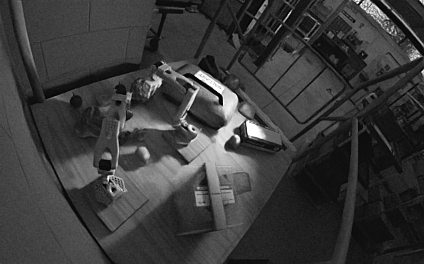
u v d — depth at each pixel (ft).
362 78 19.578
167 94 2.815
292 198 5.266
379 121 4.215
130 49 3.119
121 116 1.701
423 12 7.728
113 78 2.653
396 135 3.989
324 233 5.053
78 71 2.583
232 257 3.514
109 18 2.277
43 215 0.550
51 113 1.866
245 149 3.105
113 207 1.680
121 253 1.508
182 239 1.873
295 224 4.757
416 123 12.494
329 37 19.060
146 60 5.688
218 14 3.192
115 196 1.562
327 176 5.307
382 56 17.320
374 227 4.916
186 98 2.045
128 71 3.558
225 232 2.141
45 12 1.482
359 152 4.528
